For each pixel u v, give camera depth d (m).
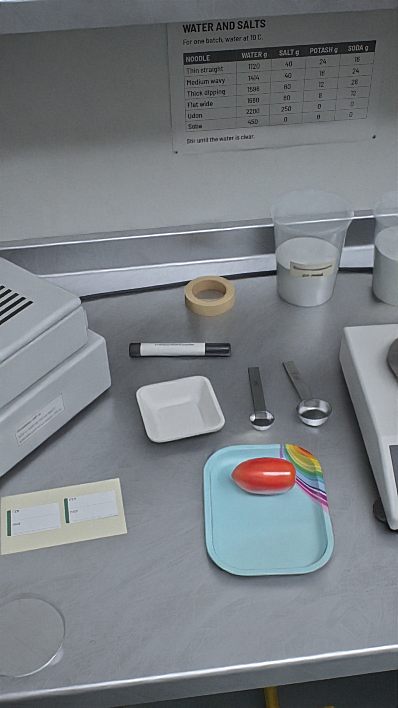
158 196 1.202
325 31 1.058
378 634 0.776
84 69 1.057
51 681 0.748
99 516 0.889
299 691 1.626
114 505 0.900
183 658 0.763
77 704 0.757
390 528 0.870
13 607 0.807
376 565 0.835
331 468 0.936
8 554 0.856
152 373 1.066
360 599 0.806
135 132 1.127
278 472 0.882
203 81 1.085
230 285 1.179
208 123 1.128
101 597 0.814
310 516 0.884
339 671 0.778
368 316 1.146
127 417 1.006
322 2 0.798
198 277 1.196
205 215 1.235
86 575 0.834
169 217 1.229
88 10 0.776
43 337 0.894
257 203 1.232
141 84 1.080
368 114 1.149
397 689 1.623
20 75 1.051
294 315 1.152
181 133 1.133
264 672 0.759
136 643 0.775
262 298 1.184
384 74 1.110
